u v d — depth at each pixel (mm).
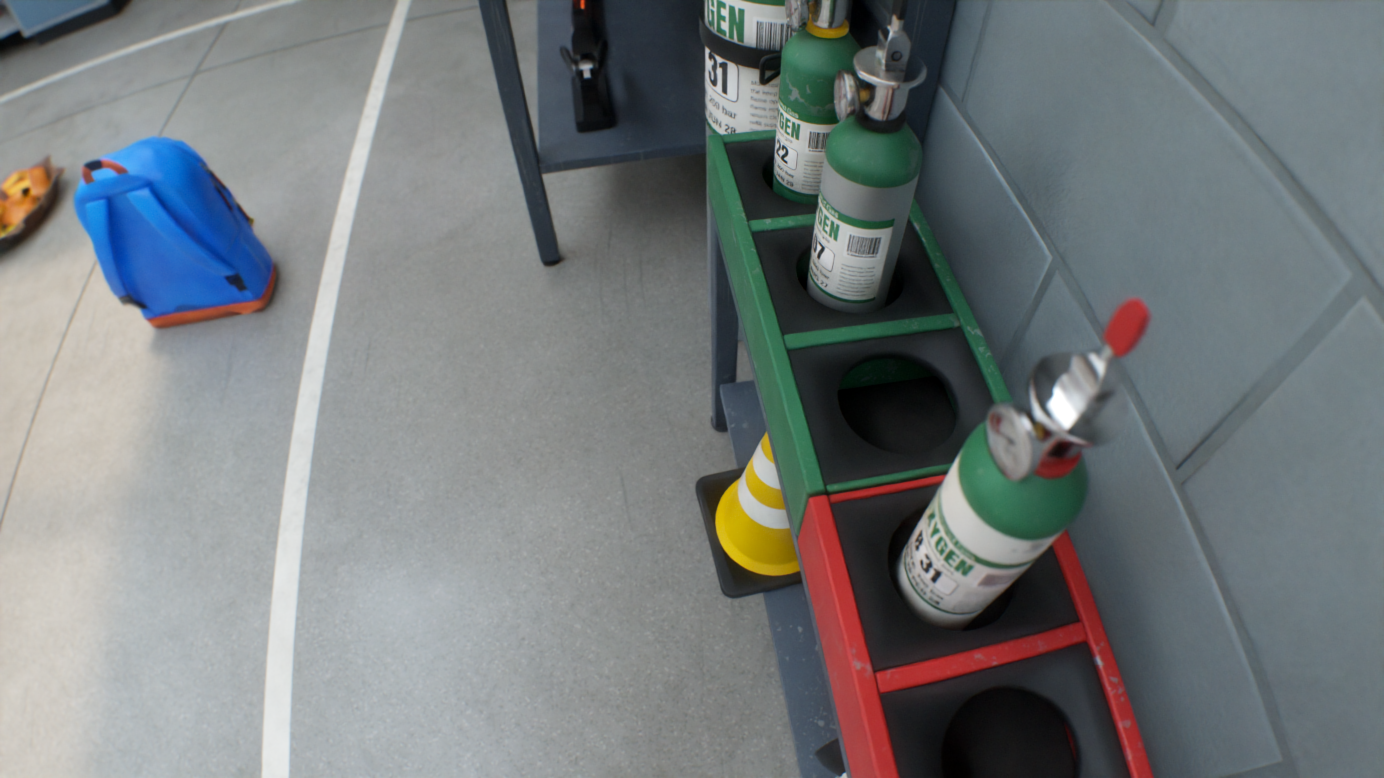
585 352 1408
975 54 671
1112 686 466
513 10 2218
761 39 862
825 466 583
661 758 998
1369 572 302
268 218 1685
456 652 1090
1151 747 517
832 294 678
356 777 977
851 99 512
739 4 834
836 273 654
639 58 1516
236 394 1380
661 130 1361
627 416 1325
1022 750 522
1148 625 522
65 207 1811
